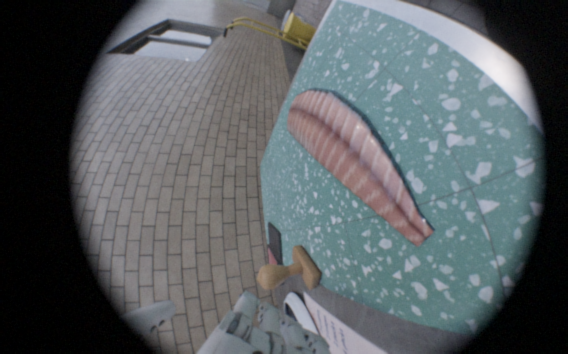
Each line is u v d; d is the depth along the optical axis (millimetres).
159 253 281
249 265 407
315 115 130
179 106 522
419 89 63
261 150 654
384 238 82
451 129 50
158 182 365
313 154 138
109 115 311
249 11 2133
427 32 52
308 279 140
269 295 383
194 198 416
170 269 278
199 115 562
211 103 626
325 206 146
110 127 305
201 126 546
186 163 449
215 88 684
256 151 638
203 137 530
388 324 66
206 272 330
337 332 109
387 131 85
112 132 307
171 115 484
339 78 128
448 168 52
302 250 177
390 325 65
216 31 1101
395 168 72
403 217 66
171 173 403
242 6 2223
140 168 341
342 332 102
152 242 282
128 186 297
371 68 92
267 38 1507
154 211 323
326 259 139
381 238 84
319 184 158
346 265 111
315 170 167
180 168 429
